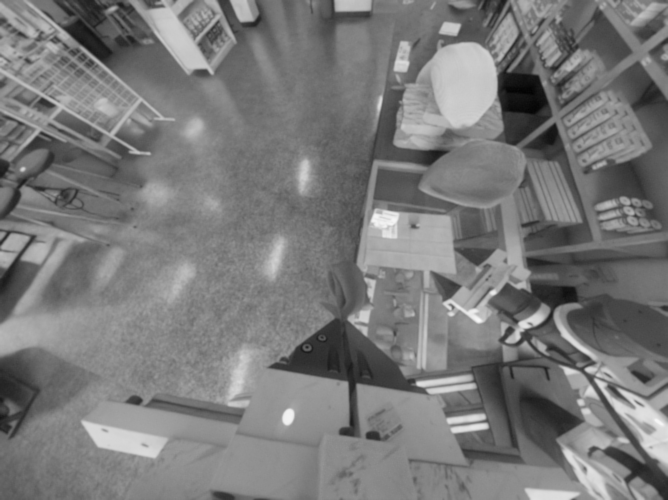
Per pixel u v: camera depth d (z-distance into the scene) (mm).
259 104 2173
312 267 1396
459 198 451
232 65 2569
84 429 1157
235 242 1537
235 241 1541
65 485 1059
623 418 156
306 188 1662
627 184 889
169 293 1435
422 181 508
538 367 334
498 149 345
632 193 870
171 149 2043
